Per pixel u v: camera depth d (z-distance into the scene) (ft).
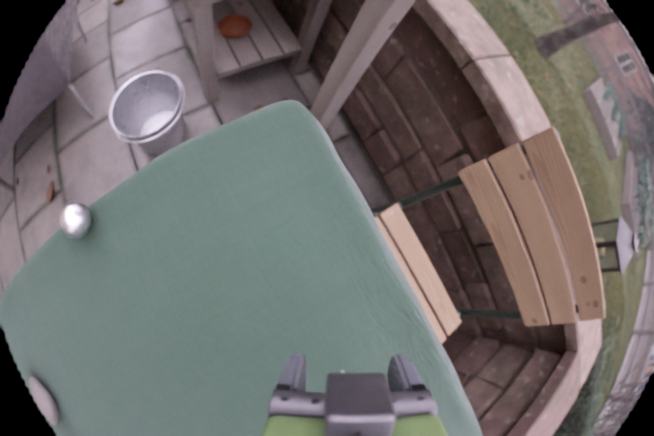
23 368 0.427
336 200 1.081
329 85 2.201
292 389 0.488
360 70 1.947
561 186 1.190
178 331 0.846
